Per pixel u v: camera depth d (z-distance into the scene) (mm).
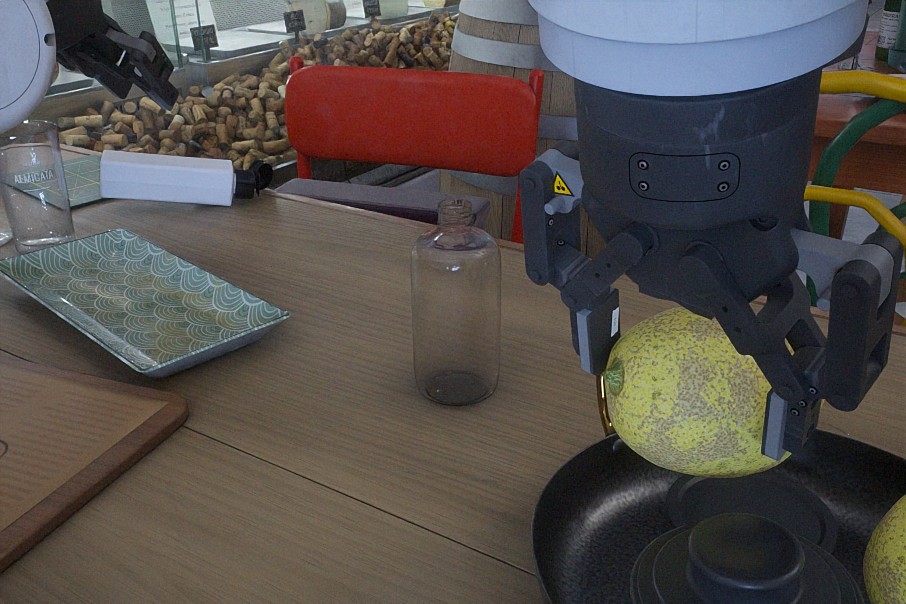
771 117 250
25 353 672
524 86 1283
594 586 440
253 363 653
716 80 229
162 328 692
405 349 671
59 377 615
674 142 254
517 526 484
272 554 466
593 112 268
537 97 1294
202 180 956
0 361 638
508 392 612
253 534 480
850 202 1070
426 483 519
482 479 522
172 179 948
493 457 542
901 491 469
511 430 569
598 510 484
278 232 902
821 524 446
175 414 571
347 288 774
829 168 1167
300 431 571
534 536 419
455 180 1764
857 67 1629
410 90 1365
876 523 474
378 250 855
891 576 372
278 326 708
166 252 793
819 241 284
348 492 513
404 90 1368
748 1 212
